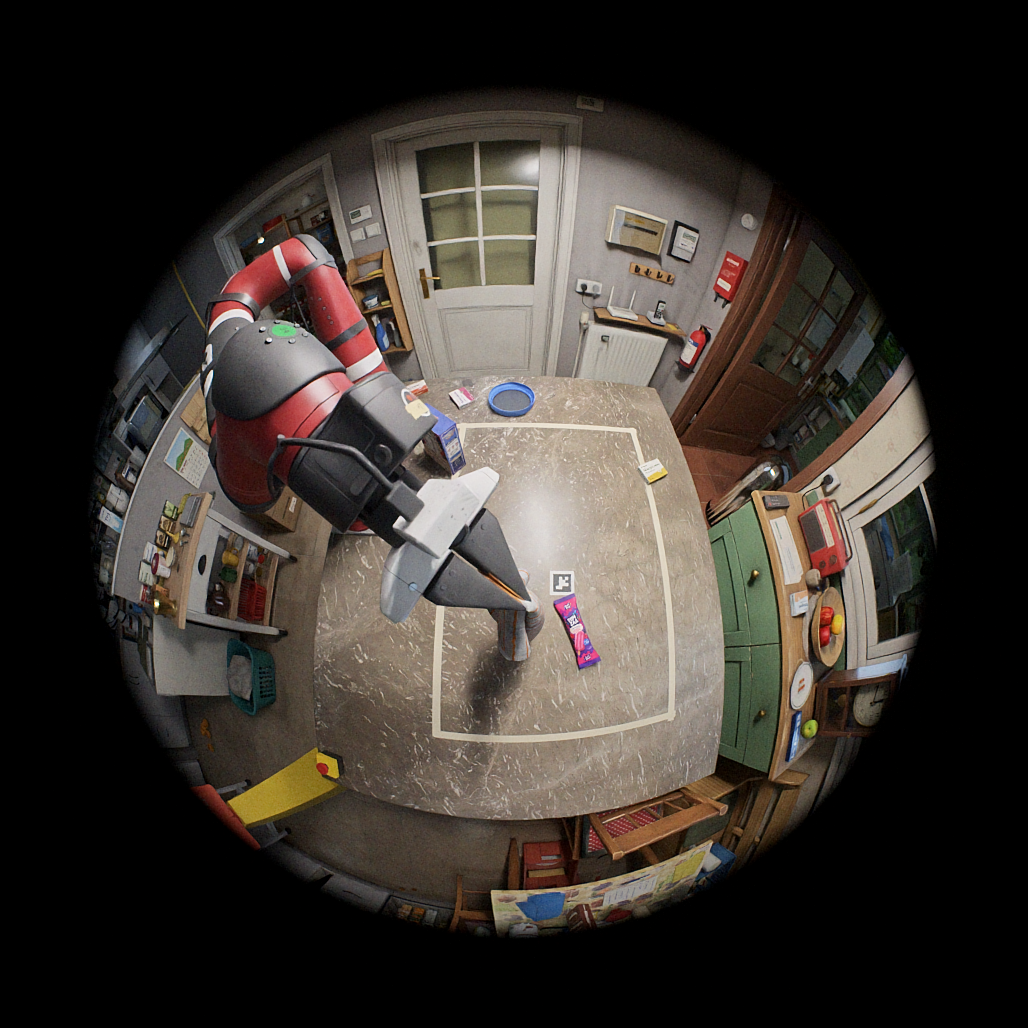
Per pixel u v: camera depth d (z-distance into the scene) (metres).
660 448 0.904
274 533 1.509
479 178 0.564
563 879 0.413
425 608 0.666
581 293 1.193
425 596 0.175
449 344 1.619
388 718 0.523
